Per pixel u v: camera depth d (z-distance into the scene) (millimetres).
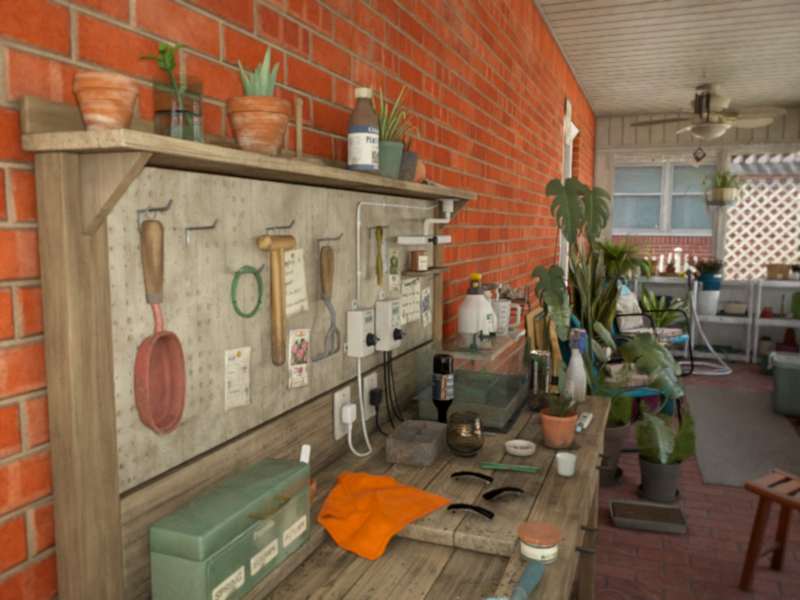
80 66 863
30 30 790
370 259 1672
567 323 3356
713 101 5776
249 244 1170
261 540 987
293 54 1358
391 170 1556
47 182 791
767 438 4431
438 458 1525
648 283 7626
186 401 1030
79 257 812
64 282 798
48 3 811
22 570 816
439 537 1169
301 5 1372
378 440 1650
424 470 1449
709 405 5242
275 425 1260
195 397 1050
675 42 4566
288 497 1013
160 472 983
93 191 799
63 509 839
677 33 4354
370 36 1708
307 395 1396
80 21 857
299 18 1366
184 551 864
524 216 3799
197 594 863
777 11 3898
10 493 794
